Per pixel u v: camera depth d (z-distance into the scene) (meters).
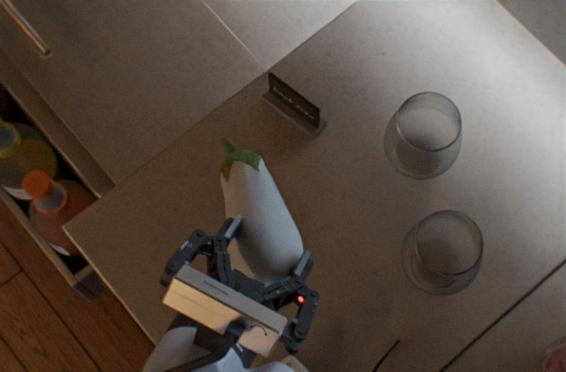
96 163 1.164
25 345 1.890
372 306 1.000
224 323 0.664
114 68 1.193
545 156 1.053
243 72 1.189
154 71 1.191
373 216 1.033
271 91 1.062
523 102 1.074
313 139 1.060
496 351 0.983
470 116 1.070
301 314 0.784
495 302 1.000
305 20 1.219
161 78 1.188
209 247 0.814
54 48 1.203
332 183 1.046
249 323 0.660
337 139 1.063
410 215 1.032
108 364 1.875
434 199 1.038
